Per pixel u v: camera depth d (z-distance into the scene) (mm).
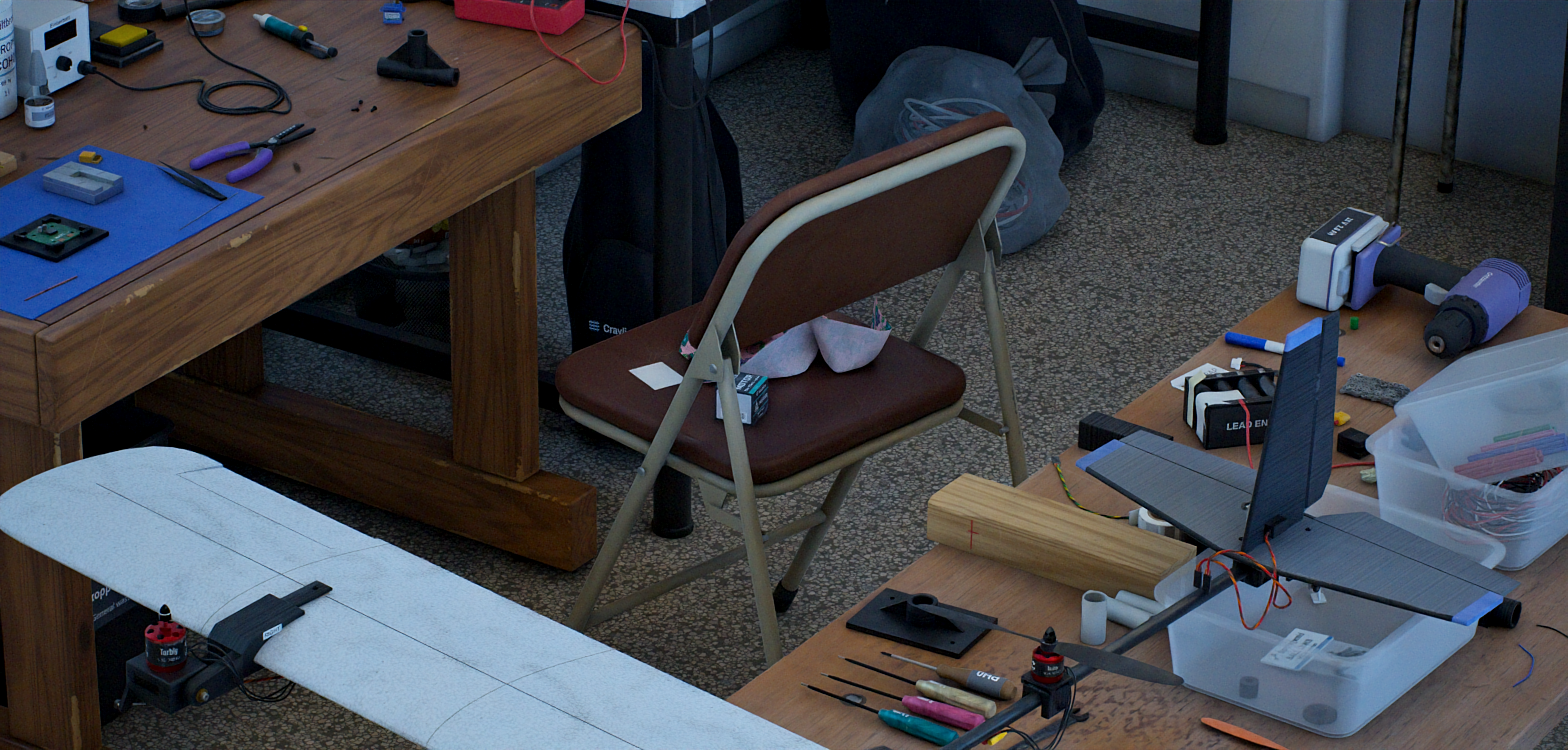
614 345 5516
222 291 5164
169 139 5422
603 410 5388
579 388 5417
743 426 5326
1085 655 3981
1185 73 7412
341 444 6109
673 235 5902
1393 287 5090
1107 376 6545
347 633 3951
